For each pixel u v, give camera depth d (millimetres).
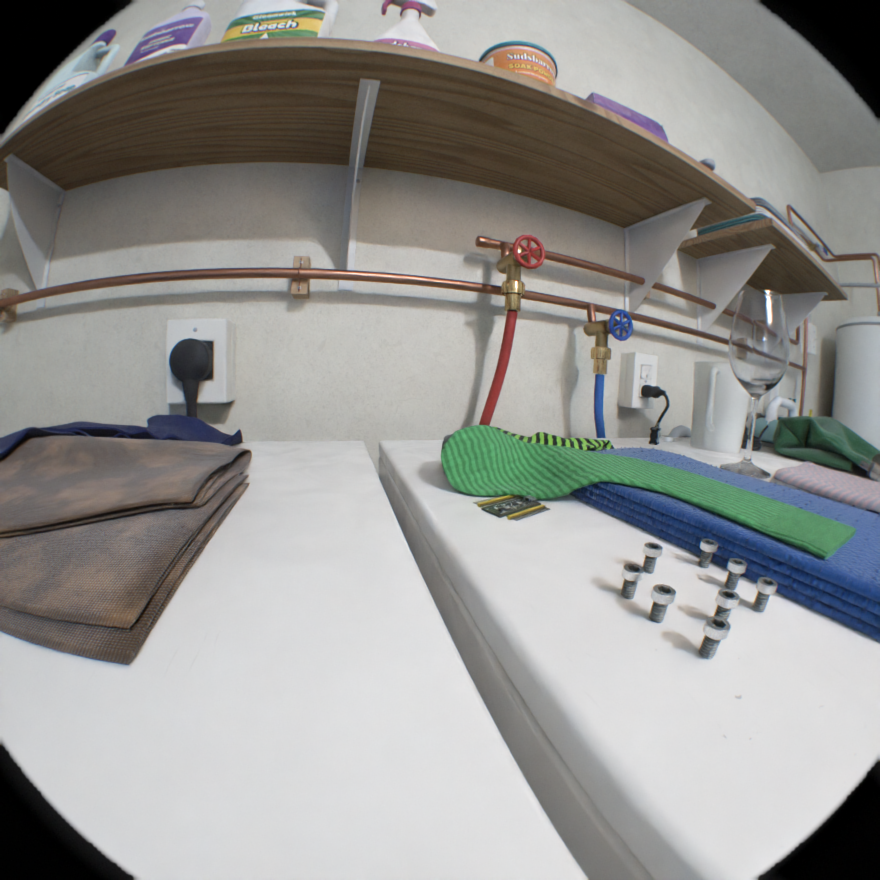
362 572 160
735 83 735
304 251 514
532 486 283
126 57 280
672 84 652
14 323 355
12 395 377
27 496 140
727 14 376
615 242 672
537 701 99
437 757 70
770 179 835
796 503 191
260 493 255
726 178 756
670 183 457
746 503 185
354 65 273
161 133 313
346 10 412
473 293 606
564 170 489
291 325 530
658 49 619
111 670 72
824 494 232
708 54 659
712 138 721
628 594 139
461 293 600
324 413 570
